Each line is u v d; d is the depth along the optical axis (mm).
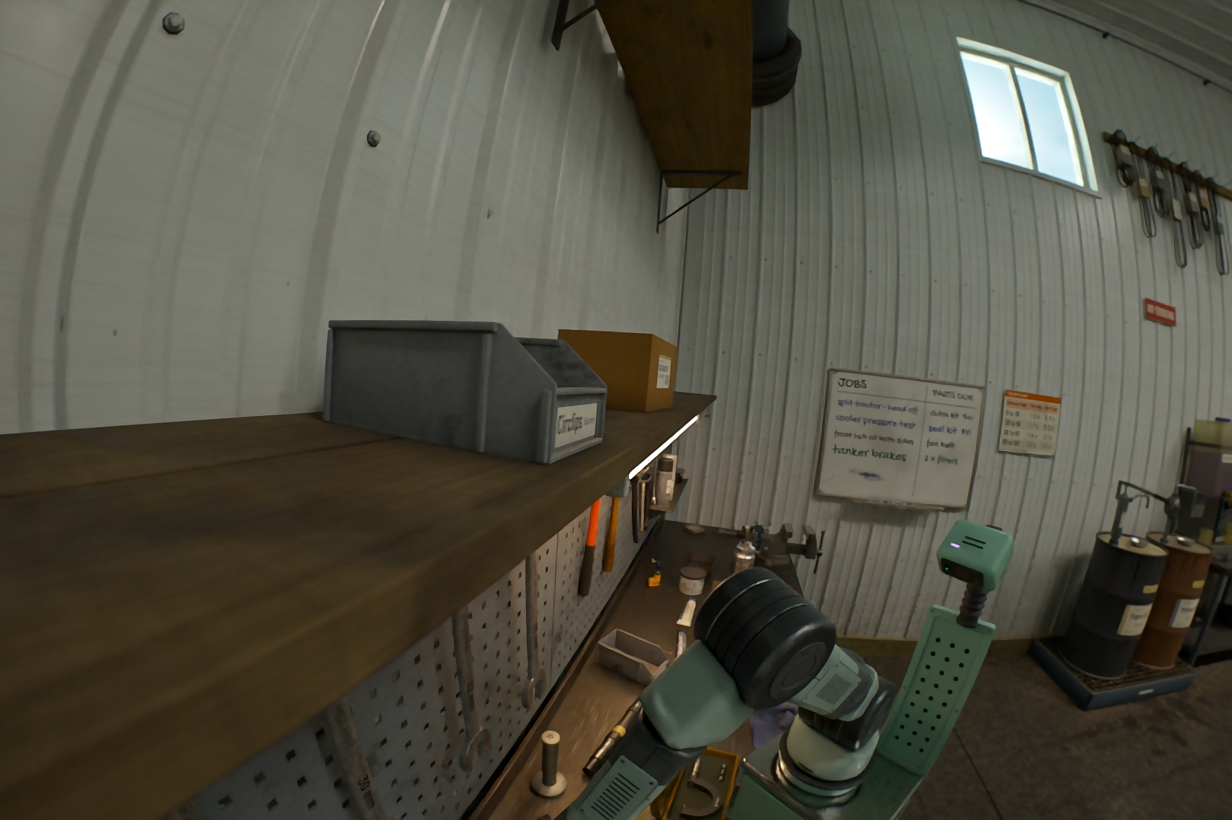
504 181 592
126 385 166
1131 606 1264
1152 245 1589
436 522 125
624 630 1306
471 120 485
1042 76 1833
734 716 296
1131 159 1541
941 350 2229
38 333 97
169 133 157
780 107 2420
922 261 2238
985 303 2127
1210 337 1415
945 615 473
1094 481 1884
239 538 84
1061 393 1965
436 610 100
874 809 390
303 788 224
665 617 1407
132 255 157
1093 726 1104
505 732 622
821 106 2344
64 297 112
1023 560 2061
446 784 439
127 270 156
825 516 2463
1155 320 1645
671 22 773
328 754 261
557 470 216
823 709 371
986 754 1259
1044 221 1937
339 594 74
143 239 162
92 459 95
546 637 791
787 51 2003
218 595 59
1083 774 857
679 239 2255
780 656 272
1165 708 917
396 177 385
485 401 233
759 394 2555
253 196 237
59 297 107
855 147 2306
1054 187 1869
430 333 246
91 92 89
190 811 104
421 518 126
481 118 504
